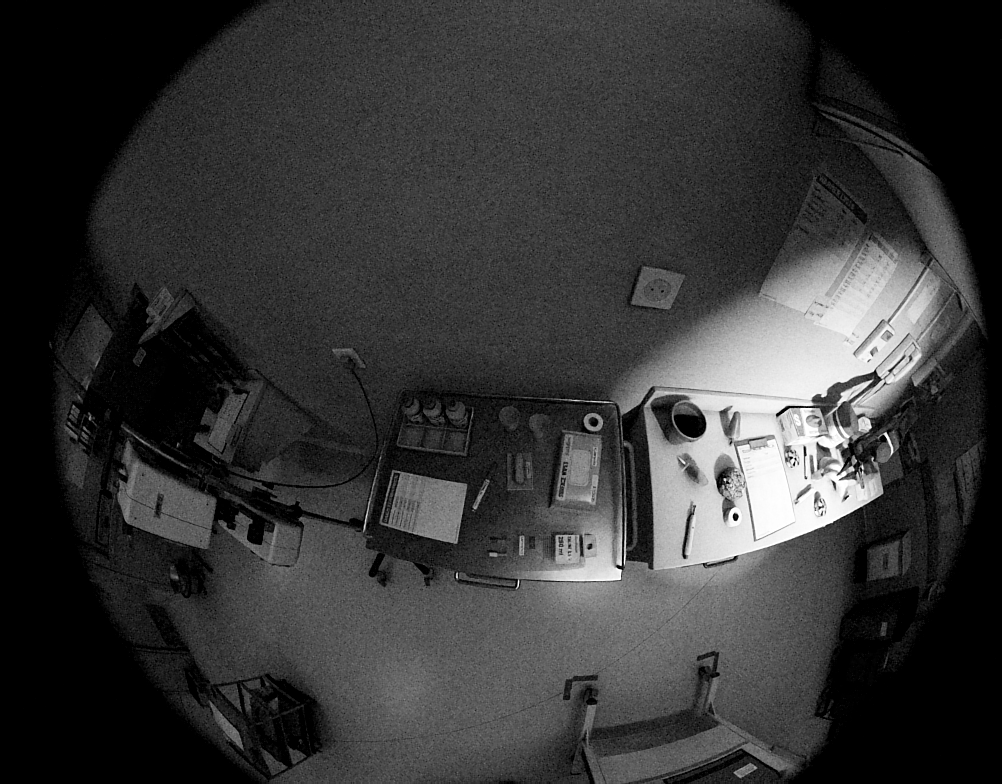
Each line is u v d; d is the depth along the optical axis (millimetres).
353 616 1049
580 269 416
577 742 604
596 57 132
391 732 588
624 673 872
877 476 460
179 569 618
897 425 231
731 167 207
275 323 562
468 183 302
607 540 546
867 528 844
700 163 221
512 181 298
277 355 704
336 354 665
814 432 570
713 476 620
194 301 431
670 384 666
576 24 94
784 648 645
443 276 450
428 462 659
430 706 764
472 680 893
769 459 618
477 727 694
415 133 231
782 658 599
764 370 552
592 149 245
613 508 585
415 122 216
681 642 924
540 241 380
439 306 514
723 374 597
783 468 594
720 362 560
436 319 547
